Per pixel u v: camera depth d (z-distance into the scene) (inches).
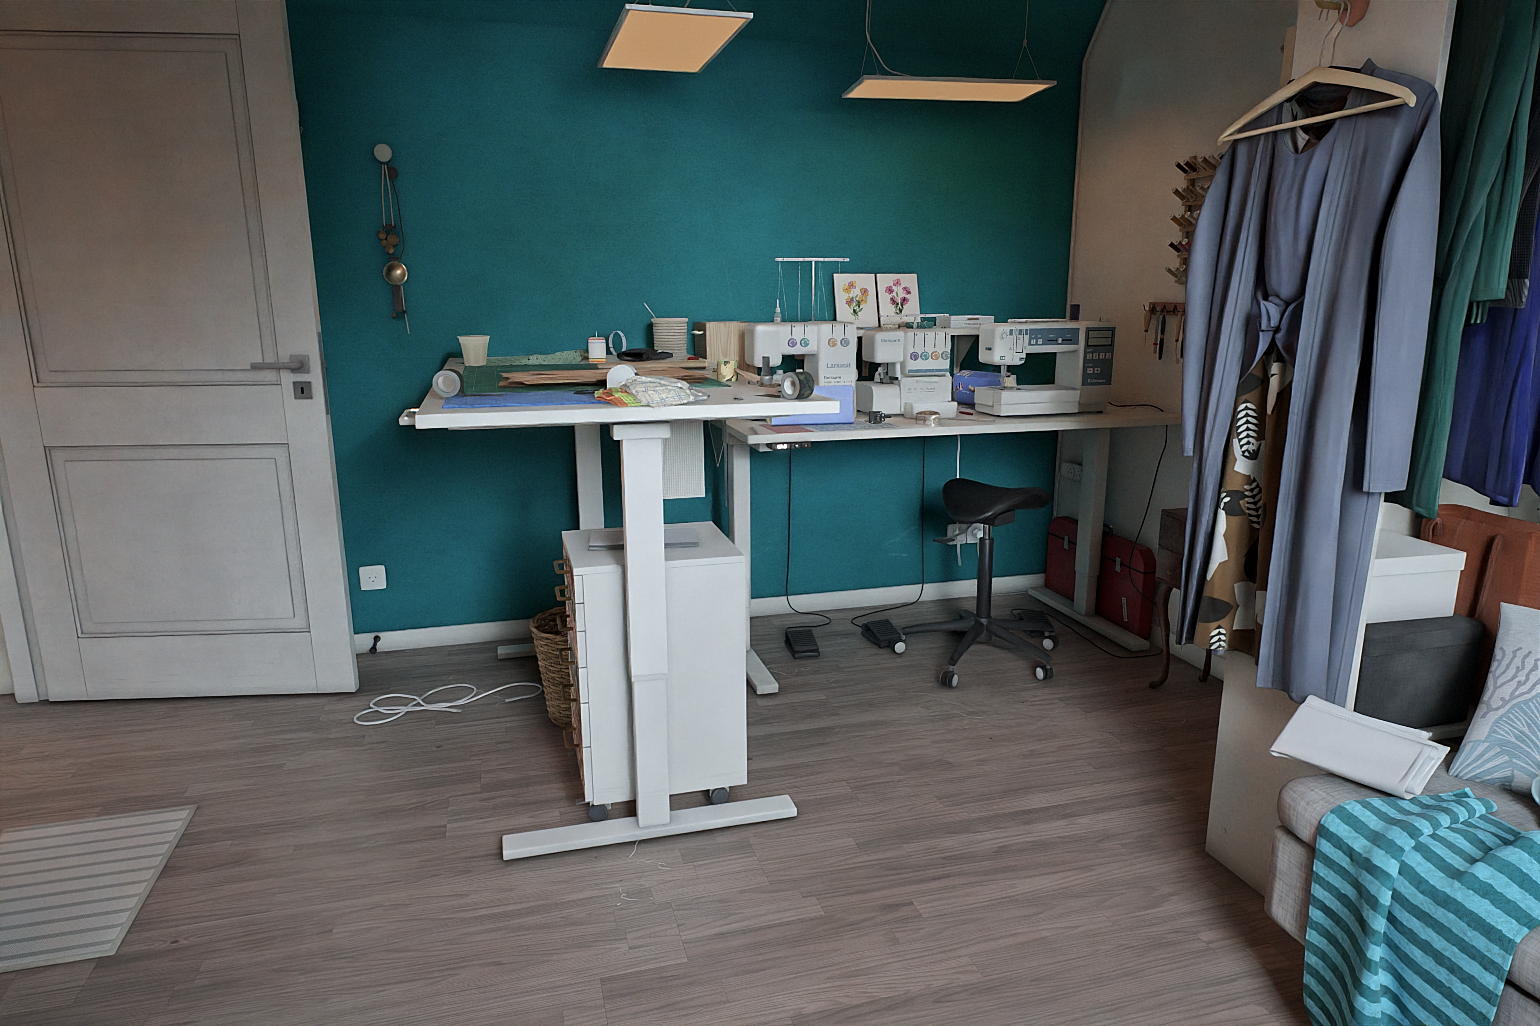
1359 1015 56.76
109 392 110.89
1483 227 59.83
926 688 122.29
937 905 79.10
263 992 69.57
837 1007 67.88
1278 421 72.67
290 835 89.66
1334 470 66.04
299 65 117.94
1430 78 61.59
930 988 69.70
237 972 71.63
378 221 123.97
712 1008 67.82
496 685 123.68
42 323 108.83
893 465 150.73
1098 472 140.00
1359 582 67.48
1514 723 63.26
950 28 136.23
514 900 79.94
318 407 112.85
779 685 123.37
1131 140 135.57
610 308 134.06
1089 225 146.22
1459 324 61.87
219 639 118.32
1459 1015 52.97
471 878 82.96
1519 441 63.88
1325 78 65.77
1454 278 61.39
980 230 146.08
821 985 70.03
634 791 90.76
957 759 103.73
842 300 141.09
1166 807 93.99
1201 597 81.49
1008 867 84.28
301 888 81.68
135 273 108.30
